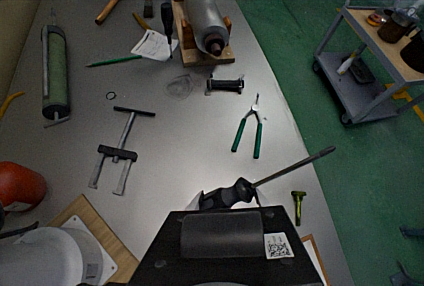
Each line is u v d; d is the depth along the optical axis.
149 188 0.386
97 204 0.364
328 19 2.313
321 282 0.079
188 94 0.487
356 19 1.252
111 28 0.579
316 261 0.344
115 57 0.526
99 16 0.572
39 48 0.527
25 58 0.507
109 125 0.436
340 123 1.607
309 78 1.796
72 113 0.442
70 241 0.258
